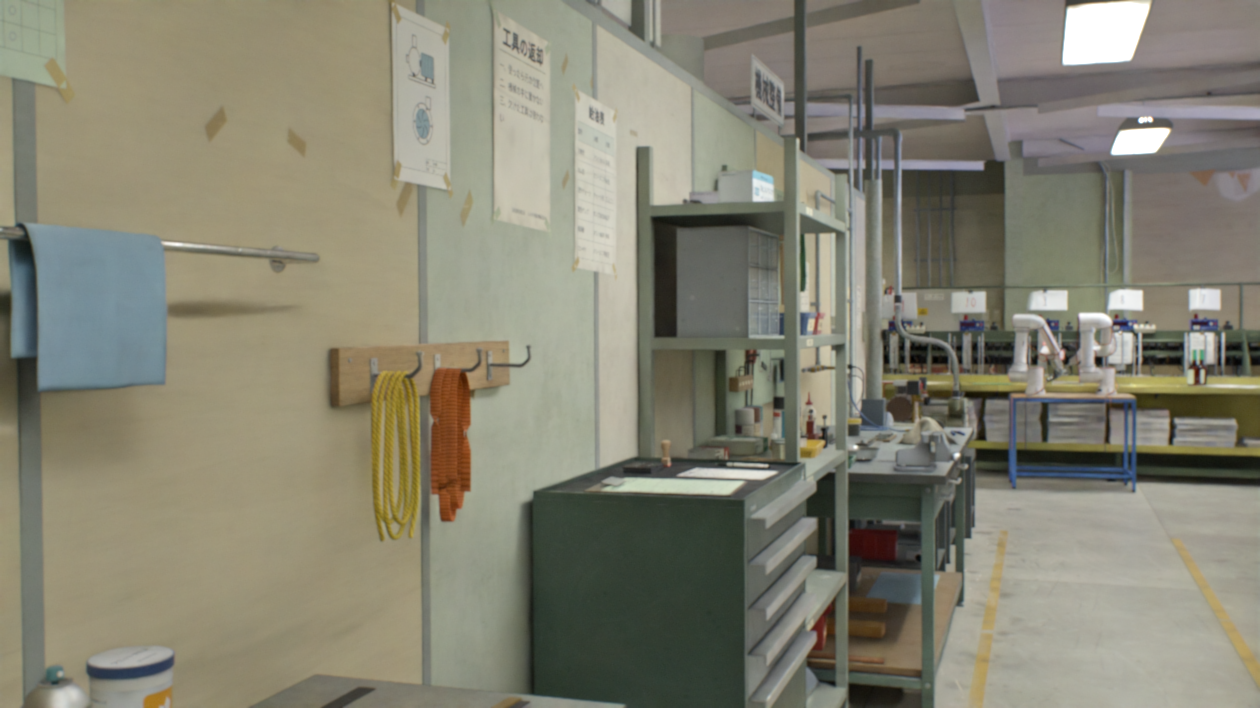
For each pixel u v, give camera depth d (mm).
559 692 2595
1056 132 11311
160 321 1407
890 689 4410
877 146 7908
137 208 1493
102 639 1439
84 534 1411
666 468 3062
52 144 1364
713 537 2480
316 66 1862
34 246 1232
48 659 1360
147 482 1511
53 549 1367
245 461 1697
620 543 2543
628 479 2823
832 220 3753
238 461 1682
